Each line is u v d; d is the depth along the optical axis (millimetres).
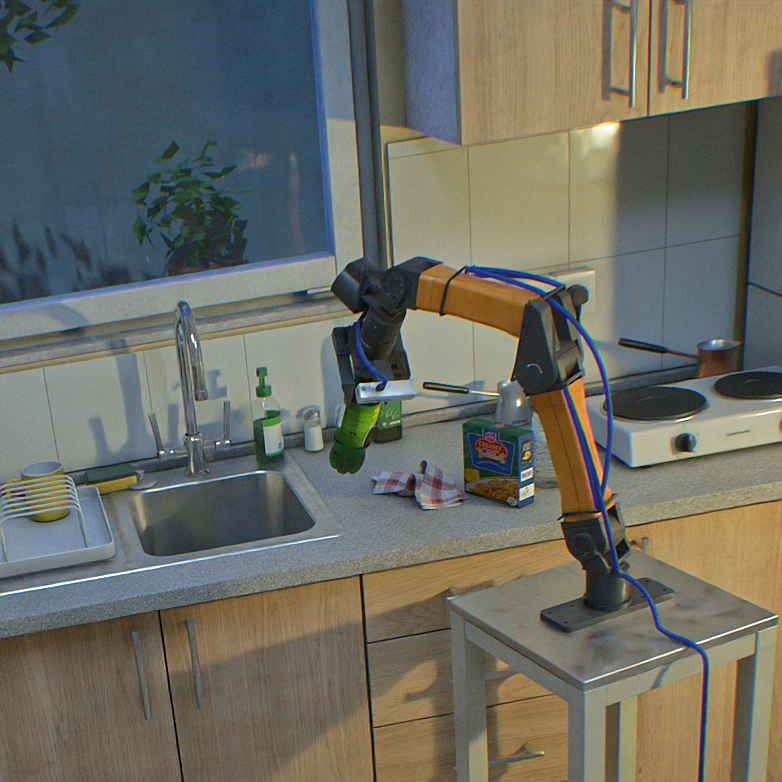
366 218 2814
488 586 2480
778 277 2767
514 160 2737
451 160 2720
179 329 2686
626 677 1998
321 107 2715
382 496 2604
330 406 2900
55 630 2402
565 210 2792
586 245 2829
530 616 2162
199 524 2825
